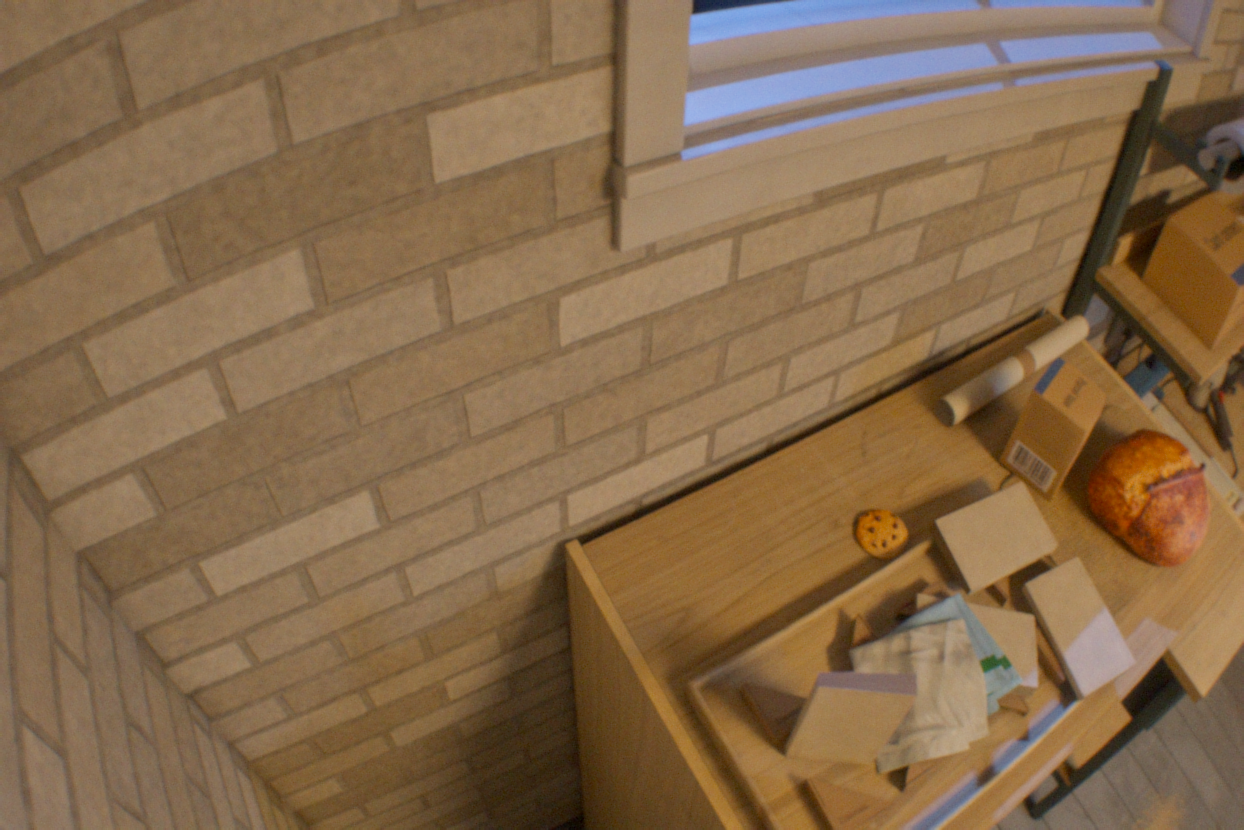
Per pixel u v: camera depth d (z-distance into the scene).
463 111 0.640
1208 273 1.211
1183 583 1.051
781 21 0.868
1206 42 1.142
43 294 0.521
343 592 0.950
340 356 0.734
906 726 0.902
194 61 0.489
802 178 0.872
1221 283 1.189
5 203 0.457
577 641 1.242
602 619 1.047
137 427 0.652
